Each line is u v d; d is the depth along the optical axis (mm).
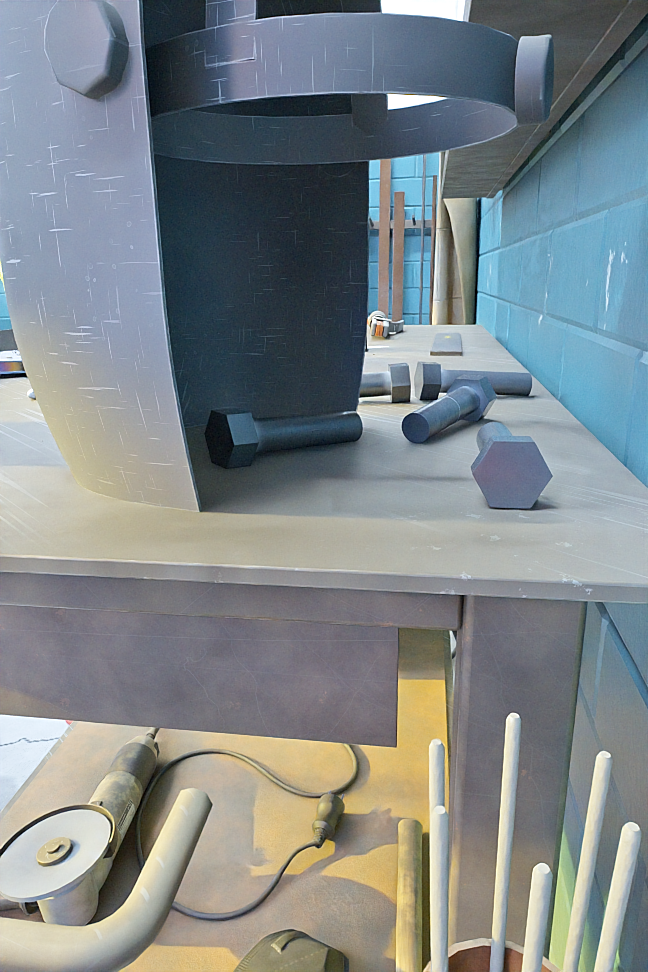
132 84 240
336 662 394
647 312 440
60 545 269
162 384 275
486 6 395
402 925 742
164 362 270
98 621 409
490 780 307
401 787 976
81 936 219
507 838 245
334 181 453
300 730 411
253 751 1055
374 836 891
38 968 214
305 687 402
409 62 254
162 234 455
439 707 1155
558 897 655
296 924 772
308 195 462
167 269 463
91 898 768
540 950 182
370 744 407
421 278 2579
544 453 395
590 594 232
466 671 293
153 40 406
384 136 397
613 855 480
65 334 286
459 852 321
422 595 290
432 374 554
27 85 259
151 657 411
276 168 462
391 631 382
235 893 812
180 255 467
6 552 263
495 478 299
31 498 328
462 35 258
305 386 490
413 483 342
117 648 413
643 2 387
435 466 372
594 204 591
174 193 454
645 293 445
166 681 415
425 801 949
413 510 303
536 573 238
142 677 417
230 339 492
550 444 416
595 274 578
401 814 927
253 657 401
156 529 285
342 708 402
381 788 975
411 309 2691
